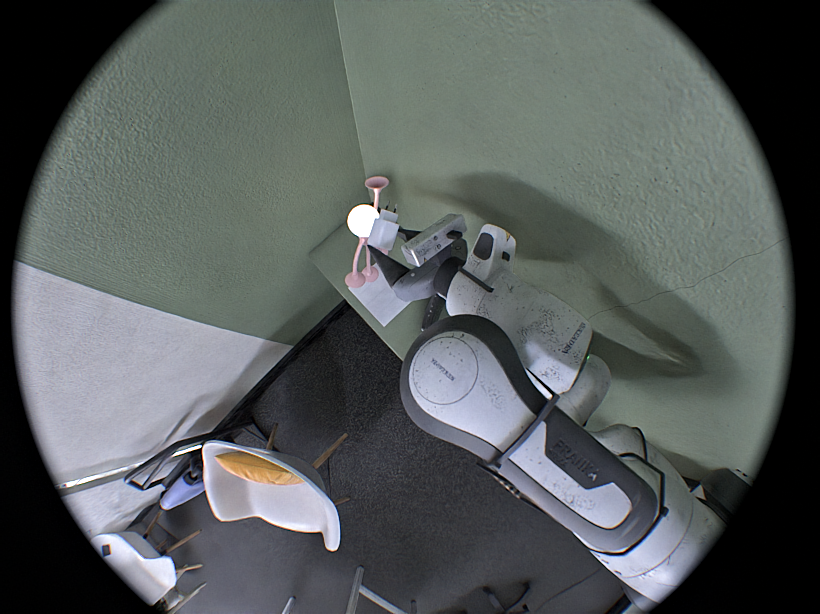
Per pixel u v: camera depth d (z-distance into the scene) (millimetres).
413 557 1136
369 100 415
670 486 99
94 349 302
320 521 857
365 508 1240
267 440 1309
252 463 740
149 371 514
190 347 634
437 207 575
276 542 1137
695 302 179
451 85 267
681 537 66
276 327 1040
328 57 319
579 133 194
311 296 1094
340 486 1277
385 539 1178
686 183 125
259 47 222
